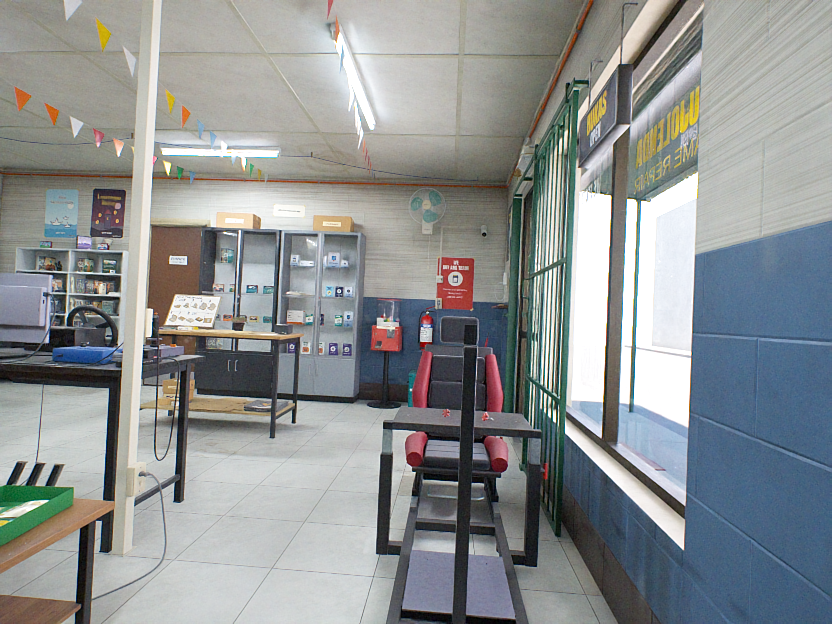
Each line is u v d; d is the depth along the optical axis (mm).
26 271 5345
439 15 2395
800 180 811
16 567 1700
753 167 940
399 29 2528
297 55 2823
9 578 1632
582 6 2228
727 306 1007
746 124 969
